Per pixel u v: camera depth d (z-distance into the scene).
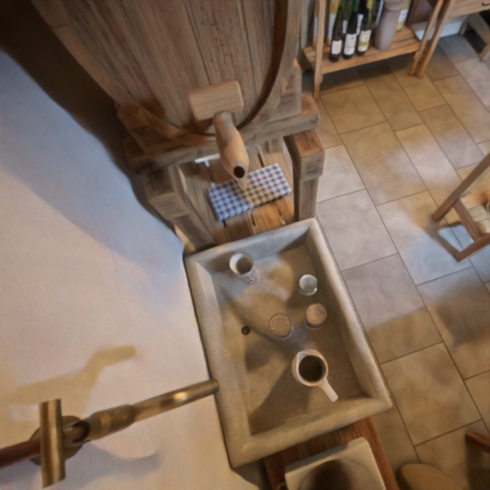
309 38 1.564
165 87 0.303
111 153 0.451
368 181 1.453
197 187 0.815
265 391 0.634
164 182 0.462
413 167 1.480
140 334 0.358
